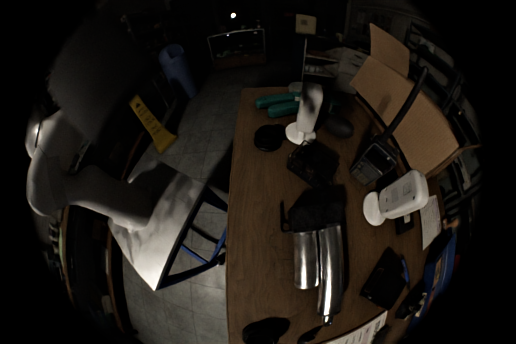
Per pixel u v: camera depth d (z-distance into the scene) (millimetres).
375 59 195
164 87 1715
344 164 243
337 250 131
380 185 205
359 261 140
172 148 1339
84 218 524
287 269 159
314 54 1068
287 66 2415
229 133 1351
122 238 258
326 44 1120
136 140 1244
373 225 168
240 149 286
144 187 347
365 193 204
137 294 480
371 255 139
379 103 231
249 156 274
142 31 715
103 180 168
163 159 1270
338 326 71
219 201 466
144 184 354
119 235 262
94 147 569
